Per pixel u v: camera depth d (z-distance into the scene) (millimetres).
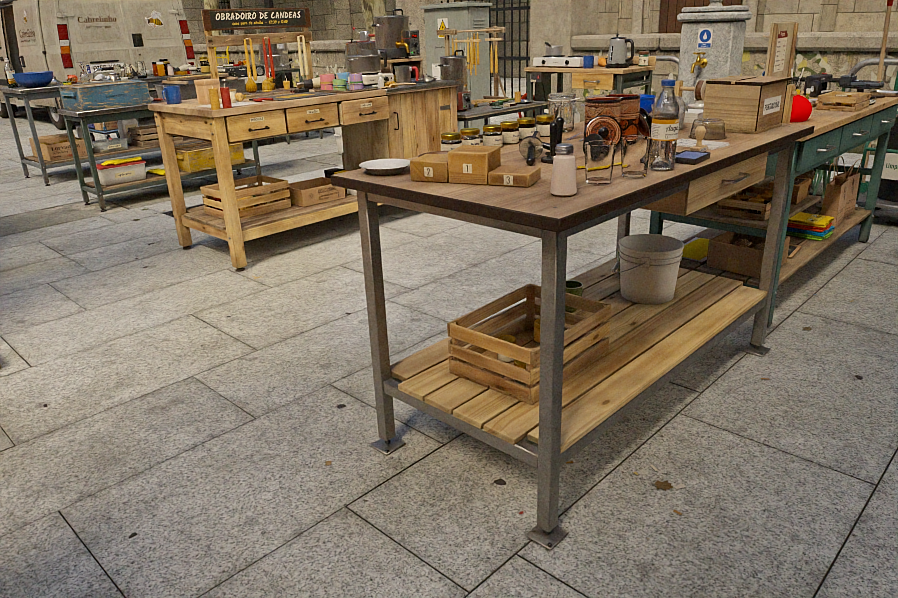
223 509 1843
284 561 1653
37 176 6556
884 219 4179
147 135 6682
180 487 1939
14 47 10694
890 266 3405
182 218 4002
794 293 3119
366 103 3950
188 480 1969
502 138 2053
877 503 1764
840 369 2439
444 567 1618
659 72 6651
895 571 1545
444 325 2926
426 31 6442
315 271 3639
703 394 2316
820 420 2138
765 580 1539
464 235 4157
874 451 1975
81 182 5242
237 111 3406
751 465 1939
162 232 4480
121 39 9409
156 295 3390
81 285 3570
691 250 3129
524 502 1828
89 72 9211
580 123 2491
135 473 2008
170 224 4661
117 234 4476
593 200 1421
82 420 2298
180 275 3661
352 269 3647
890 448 1985
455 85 4469
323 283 3461
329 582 1585
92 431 2232
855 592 1494
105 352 2793
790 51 3733
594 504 1810
